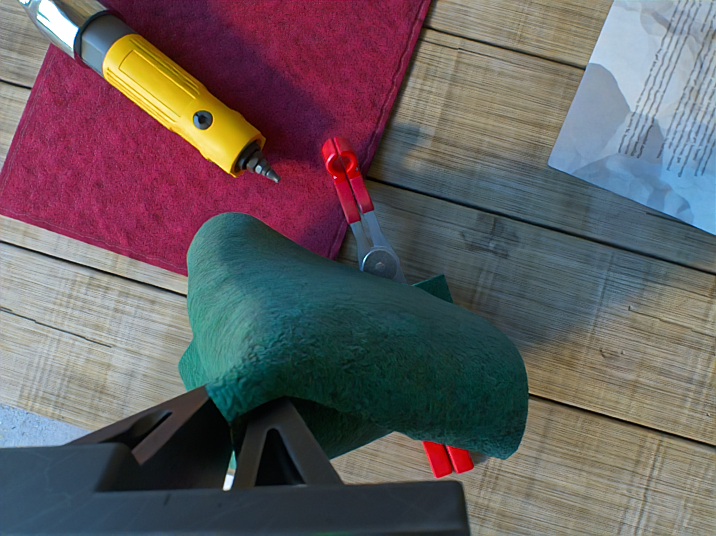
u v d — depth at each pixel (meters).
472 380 0.149
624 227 0.352
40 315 0.369
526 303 0.354
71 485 0.074
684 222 0.350
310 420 0.142
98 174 0.364
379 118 0.356
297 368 0.119
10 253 0.371
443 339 0.158
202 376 0.331
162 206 0.361
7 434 1.189
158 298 0.365
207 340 0.169
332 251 0.356
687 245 0.349
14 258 0.370
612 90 0.353
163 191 0.362
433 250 0.357
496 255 0.355
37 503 0.072
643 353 0.349
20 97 0.373
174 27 0.364
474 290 0.355
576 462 0.350
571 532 0.349
